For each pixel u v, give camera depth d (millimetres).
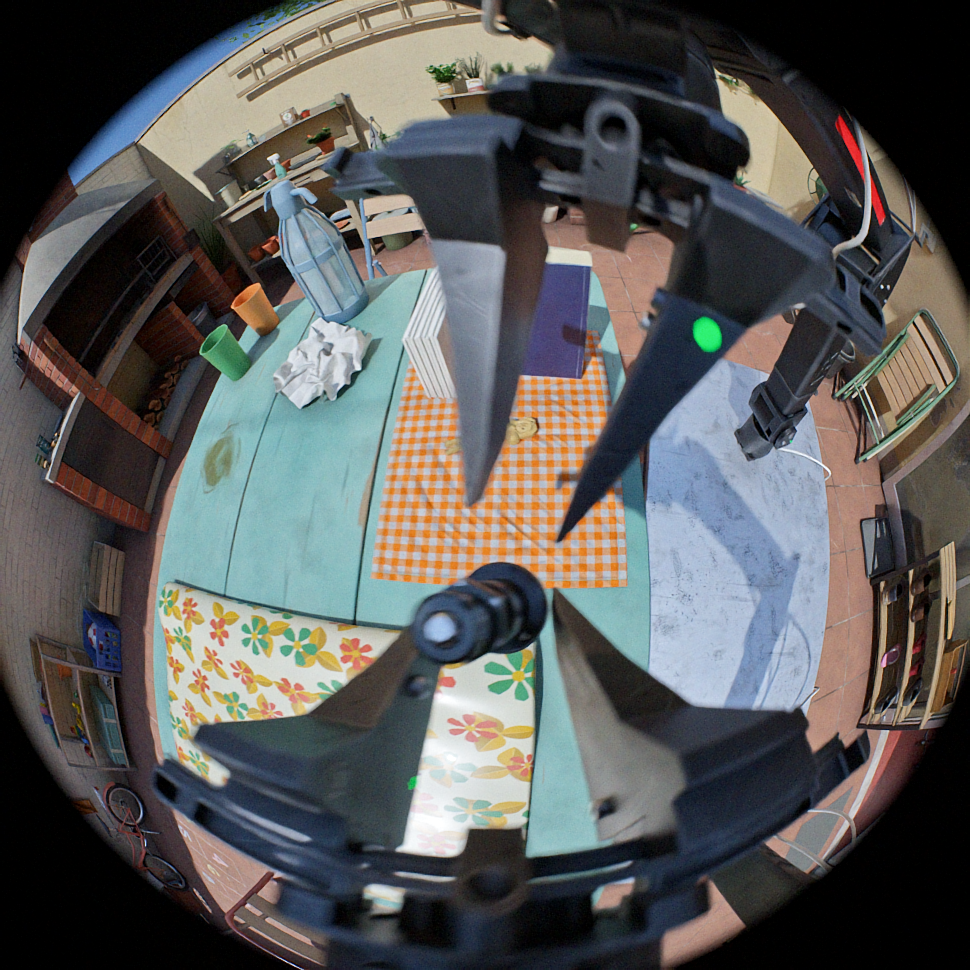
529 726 278
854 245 66
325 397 496
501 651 108
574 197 65
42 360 460
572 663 80
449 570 369
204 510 457
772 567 368
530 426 407
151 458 1461
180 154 846
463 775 273
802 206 921
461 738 286
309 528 413
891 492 783
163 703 325
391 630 343
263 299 549
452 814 252
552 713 296
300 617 358
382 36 518
